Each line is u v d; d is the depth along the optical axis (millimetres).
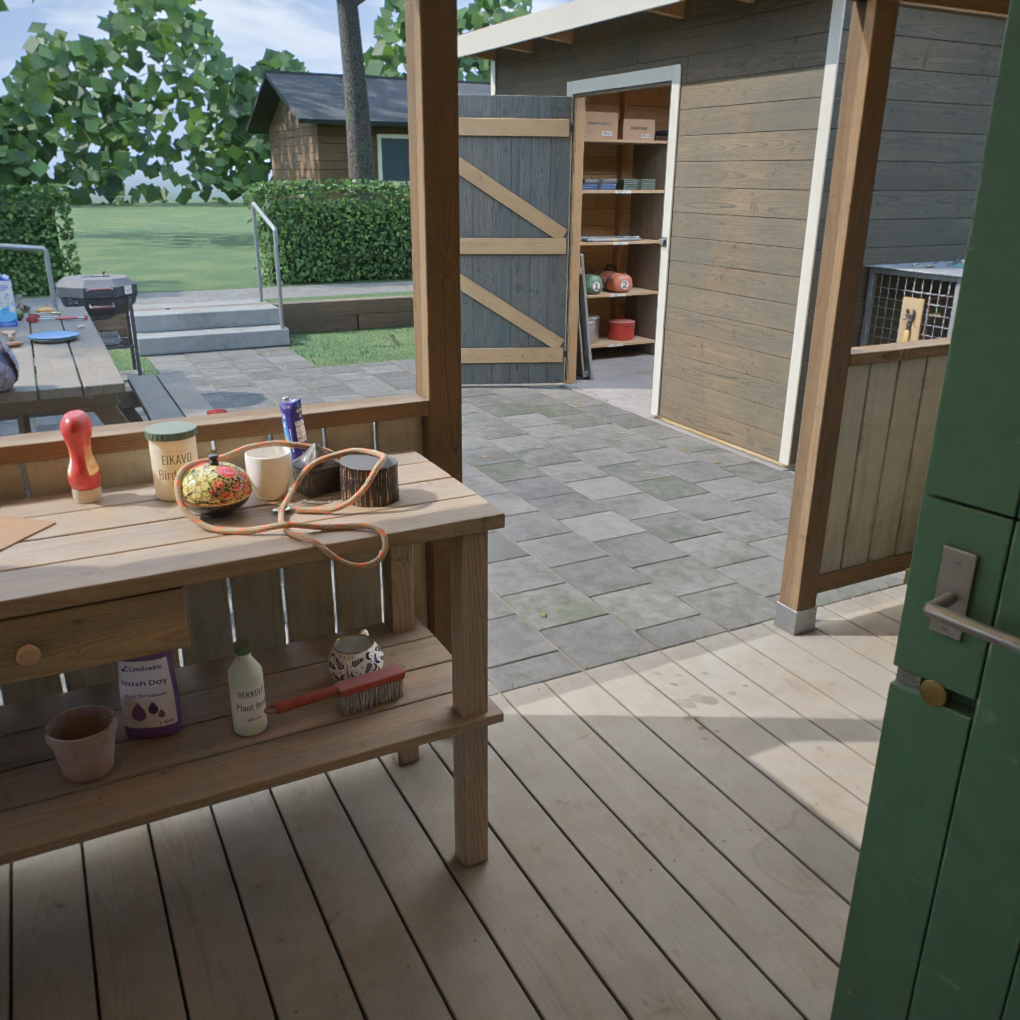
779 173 4607
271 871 2046
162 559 1557
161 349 7807
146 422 1986
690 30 5030
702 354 5363
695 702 2717
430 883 2015
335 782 2347
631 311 8149
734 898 1981
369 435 2198
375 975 1782
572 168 6304
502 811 2245
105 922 1904
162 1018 1689
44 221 8997
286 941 1860
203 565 1535
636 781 2361
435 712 1941
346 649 2100
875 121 2576
